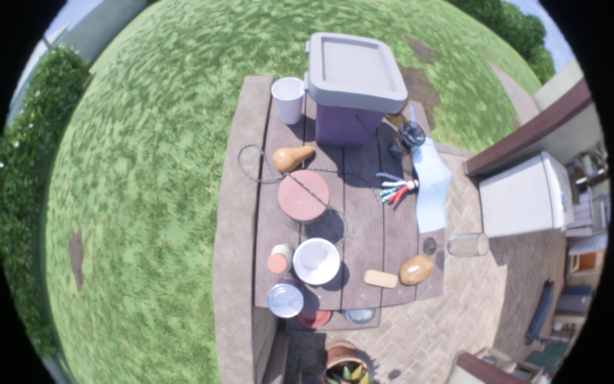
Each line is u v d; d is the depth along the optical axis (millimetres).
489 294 1082
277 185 526
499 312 1020
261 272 475
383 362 1009
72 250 1119
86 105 1658
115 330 963
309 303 458
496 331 965
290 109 484
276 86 464
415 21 2013
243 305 447
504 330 951
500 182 998
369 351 1038
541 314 735
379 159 556
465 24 2488
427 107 1487
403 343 1041
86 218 1220
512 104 1675
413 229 500
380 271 476
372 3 2100
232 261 472
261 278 472
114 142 1418
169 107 1467
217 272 464
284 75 1525
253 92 590
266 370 542
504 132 1484
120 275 1119
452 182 1315
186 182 1307
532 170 640
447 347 996
